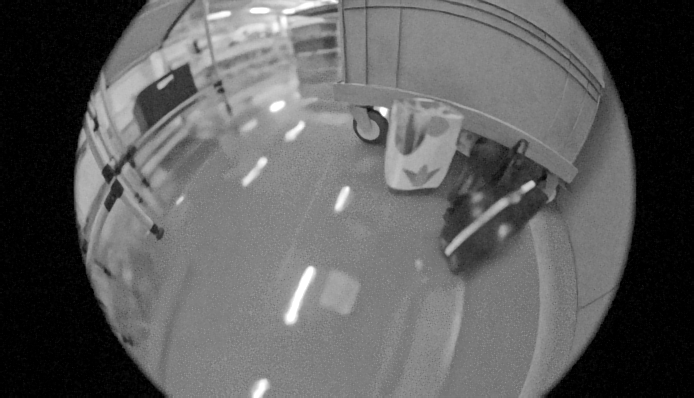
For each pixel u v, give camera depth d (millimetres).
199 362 95
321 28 1806
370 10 198
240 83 1623
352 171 392
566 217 236
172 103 505
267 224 302
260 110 721
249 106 802
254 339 162
